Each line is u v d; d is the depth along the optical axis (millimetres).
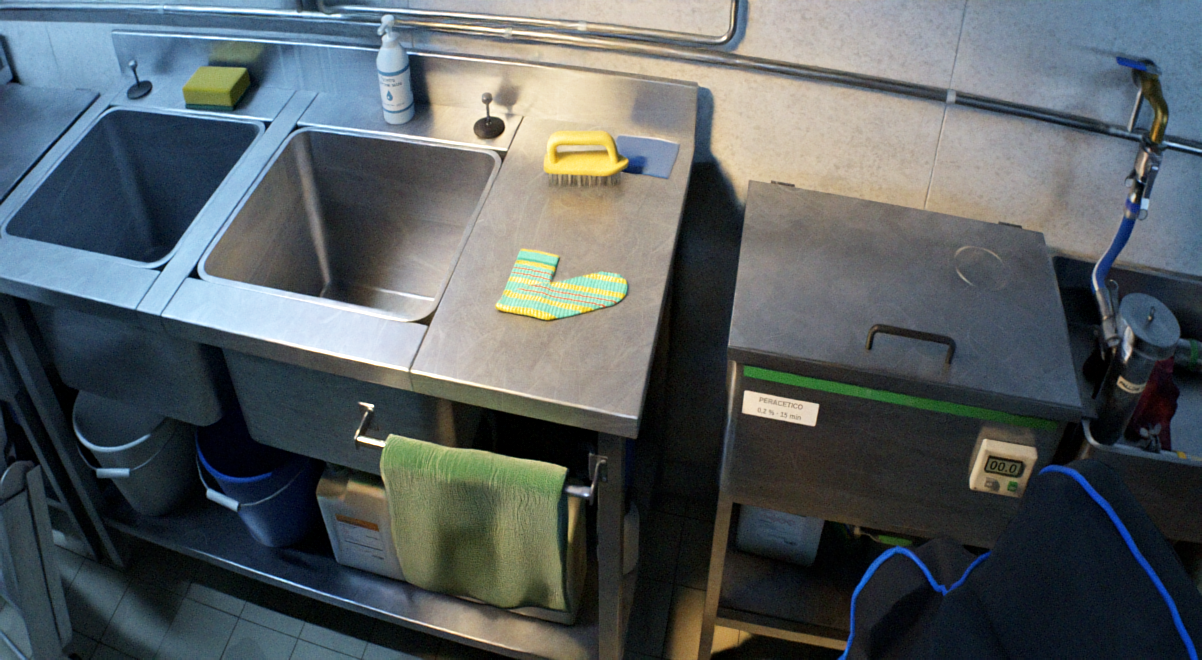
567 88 1745
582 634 1828
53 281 1487
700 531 2241
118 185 1968
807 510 1599
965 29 1511
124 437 2075
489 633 1830
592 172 1612
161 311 1430
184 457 1995
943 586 974
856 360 1376
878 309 1453
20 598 1657
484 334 1386
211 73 1880
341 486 1801
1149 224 1610
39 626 1714
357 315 1417
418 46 1818
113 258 1530
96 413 1980
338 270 2004
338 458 1670
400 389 1508
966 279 1502
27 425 1850
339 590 1895
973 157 1645
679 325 2066
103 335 1663
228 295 1454
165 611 2067
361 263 1974
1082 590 745
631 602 1879
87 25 1990
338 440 1637
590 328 1392
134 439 2105
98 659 1966
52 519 2239
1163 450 1407
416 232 1883
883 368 1364
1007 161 1629
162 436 1887
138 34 1919
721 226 1886
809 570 1919
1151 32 1406
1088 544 756
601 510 1456
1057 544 779
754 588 1894
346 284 2015
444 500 1363
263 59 1878
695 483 2327
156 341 1623
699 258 1947
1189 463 1305
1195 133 1479
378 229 1905
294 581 1907
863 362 1373
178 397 1707
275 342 1381
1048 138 1578
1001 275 1508
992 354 1379
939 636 883
